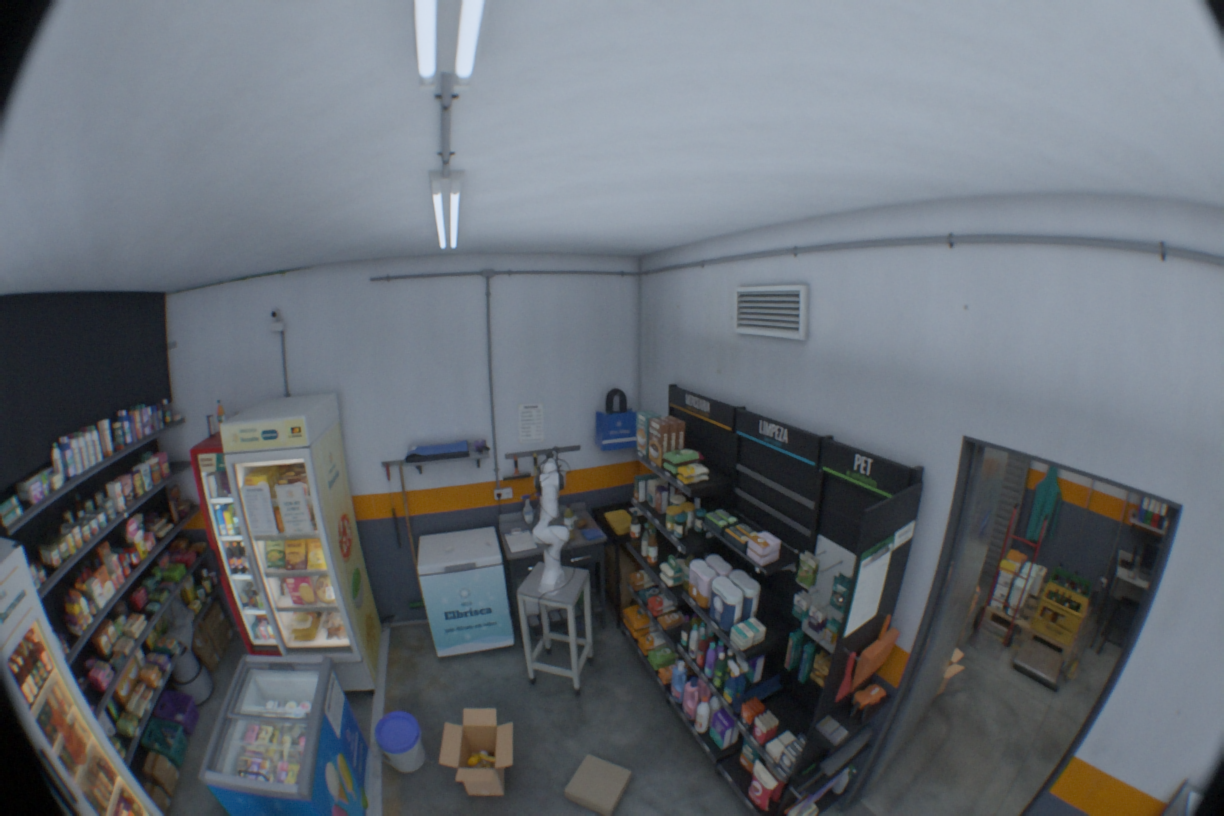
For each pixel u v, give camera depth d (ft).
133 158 1.210
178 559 6.084
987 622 8.906
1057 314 2.738
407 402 9.925
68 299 2.332
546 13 1.628
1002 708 5.888
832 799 5.011
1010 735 5.061
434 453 9.406
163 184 1.838
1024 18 0.850
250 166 2.406
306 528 6.606
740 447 8.090
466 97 2.410
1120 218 1.796
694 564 7.863
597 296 11.660
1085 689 4.725
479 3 1.256
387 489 9.959
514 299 10.723
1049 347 2.872
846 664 4.265
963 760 5.148
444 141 2.914
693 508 8.805
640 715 8.283
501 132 3.096
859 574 4.065
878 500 5.128
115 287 3.802
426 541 10.003
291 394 8.517
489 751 6.944
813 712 6.087
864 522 3.965
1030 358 3.110
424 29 1.332
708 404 8.819
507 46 1.884
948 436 4.200
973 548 4.827
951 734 5.938
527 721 7.954
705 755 7.109
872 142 2.880
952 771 5.030
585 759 6.872
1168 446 1.455
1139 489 1.787
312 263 8.007
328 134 2.416
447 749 6.014
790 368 6.854
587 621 9.692
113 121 0.732
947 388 4.191
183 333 6.726
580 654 10.255
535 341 11.131
